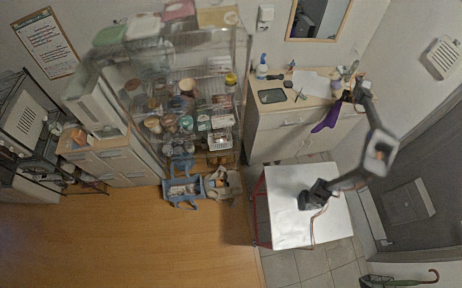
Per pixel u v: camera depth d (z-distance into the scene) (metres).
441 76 0.677
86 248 1.283
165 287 1.197
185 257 1.358
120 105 0.803
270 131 1.244
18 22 0.564
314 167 0.986
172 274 1.266
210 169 1.827
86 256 1.241
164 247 1.390
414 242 0.959
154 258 1.327
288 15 0.949
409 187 1.000
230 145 1.478
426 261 0.721
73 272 1.129
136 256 1.318
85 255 1.244
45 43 0.723
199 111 1.236
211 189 1.488
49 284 0.999
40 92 0.971
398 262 0.948
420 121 0.855
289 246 0.758
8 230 1.170
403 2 0.787
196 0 0.700
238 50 1.108
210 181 1.524
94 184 1.524
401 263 0.925
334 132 1.465
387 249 1.224
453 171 0.723
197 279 1.259
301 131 1.330
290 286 1.236
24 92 0.809
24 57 0.732
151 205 1.591
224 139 1.458
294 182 0.937
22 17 0.562
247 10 0.896
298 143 1.501
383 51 1.055
